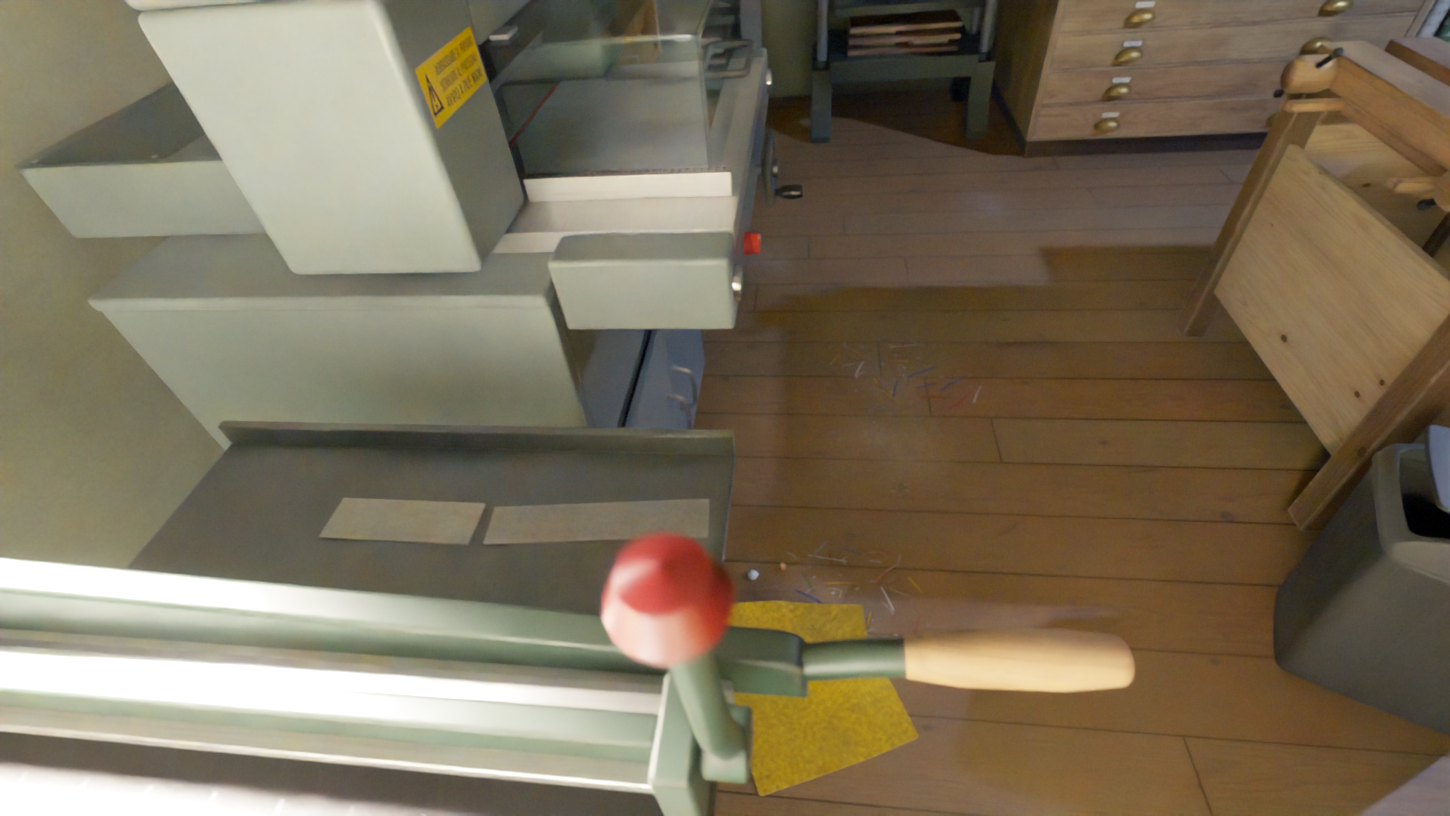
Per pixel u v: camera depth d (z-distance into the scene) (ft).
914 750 4.021
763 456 5.802
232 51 2.175
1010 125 9.989
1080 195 8.477
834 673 1.395
